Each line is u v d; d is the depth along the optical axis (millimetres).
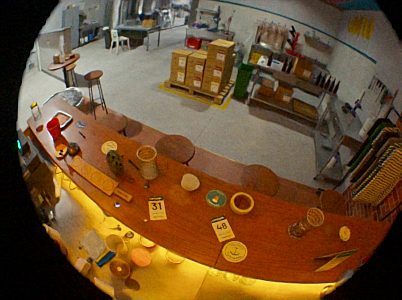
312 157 2727
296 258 558
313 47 4530
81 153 768
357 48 2633
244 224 682
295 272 502
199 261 528
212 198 760
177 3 17855
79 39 5511
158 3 7981
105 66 4054
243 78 3471
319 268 470
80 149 784
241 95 3701
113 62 4299
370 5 1846
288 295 510
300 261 544
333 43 4192
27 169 556
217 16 4633
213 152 2478
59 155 691
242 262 543
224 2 4648
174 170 840
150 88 3475
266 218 715
